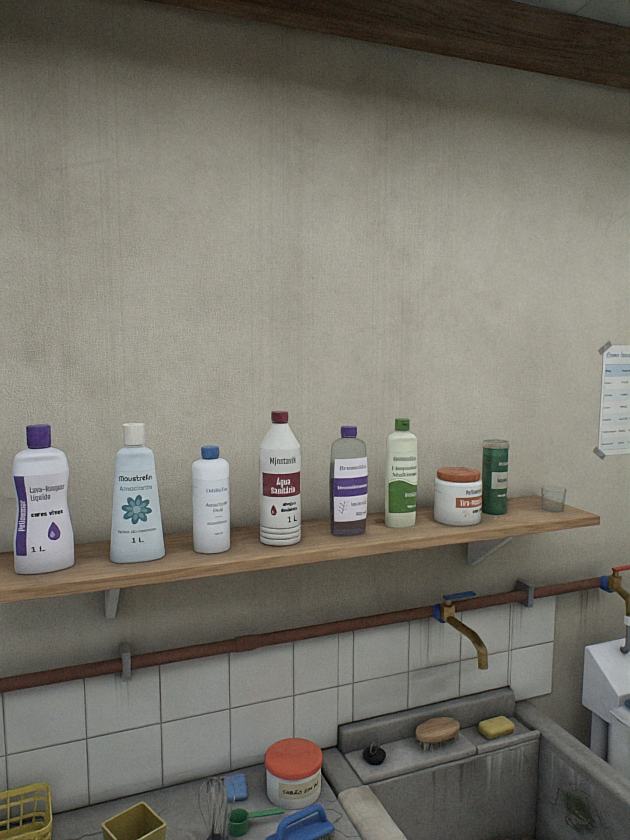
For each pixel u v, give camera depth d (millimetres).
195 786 1439
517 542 1726
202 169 1326
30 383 1253
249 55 1335
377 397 1528
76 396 1286
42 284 1241
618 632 1898
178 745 1435
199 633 1432
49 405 1269
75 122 1231
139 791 1414
